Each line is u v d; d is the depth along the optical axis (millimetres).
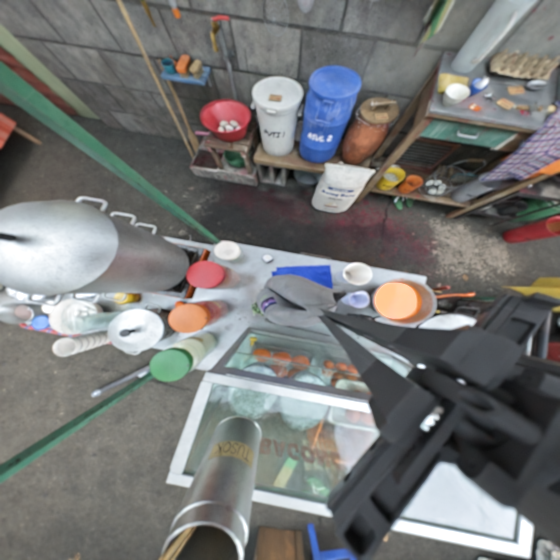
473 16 685
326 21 764
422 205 1534
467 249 1481
